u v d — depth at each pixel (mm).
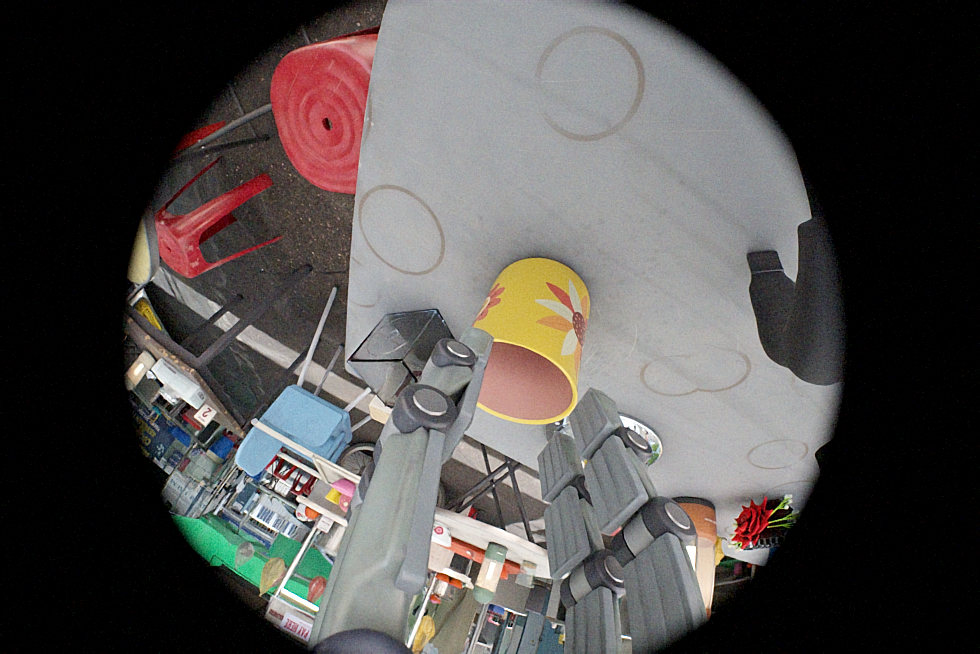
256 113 734
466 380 93
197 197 1455
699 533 389
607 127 172
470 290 296
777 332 135
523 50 157
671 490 433
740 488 376
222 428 5784
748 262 187
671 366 278
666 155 171
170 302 2648
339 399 2644
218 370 3521
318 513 2637
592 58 150
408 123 207
